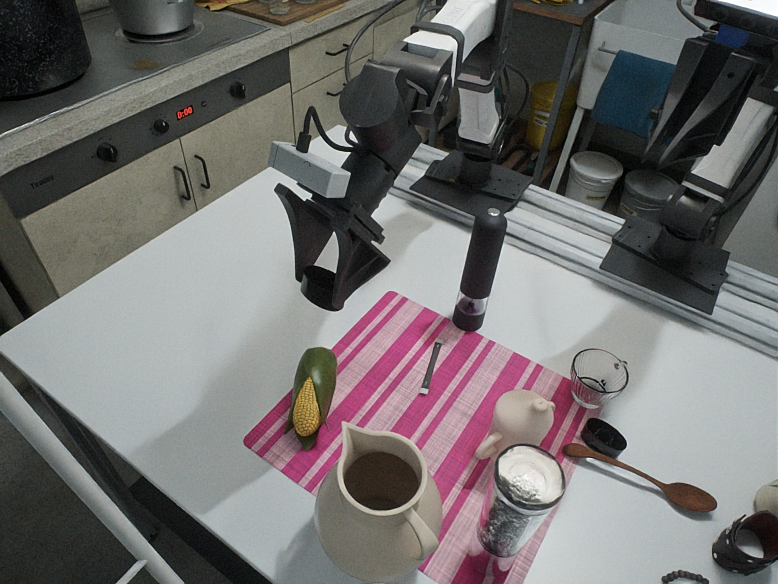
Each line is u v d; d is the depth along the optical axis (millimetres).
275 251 1012
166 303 904
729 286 983
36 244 1206
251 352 839
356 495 660
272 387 794
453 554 635
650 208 2262
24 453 1546
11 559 1338
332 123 1992
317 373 740
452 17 640
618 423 776
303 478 694
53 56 1179
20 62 1138
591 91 2104
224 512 659
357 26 1871
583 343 883
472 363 842
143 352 828
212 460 707
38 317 868
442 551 637
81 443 1029
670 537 660
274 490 682
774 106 786
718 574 630
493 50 746
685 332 911
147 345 839
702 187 848
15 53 1123
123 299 906
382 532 527
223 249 1009
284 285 948
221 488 680
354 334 873
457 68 633
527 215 1131
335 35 1791
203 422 747
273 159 525
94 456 1084
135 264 969
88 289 919
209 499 669
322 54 1777
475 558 610
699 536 662
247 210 1098
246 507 665
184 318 882
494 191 1089
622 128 2030
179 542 1394
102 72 1321
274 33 1568
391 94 493
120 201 1352
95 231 1326
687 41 505
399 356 845
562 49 2633
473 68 813
